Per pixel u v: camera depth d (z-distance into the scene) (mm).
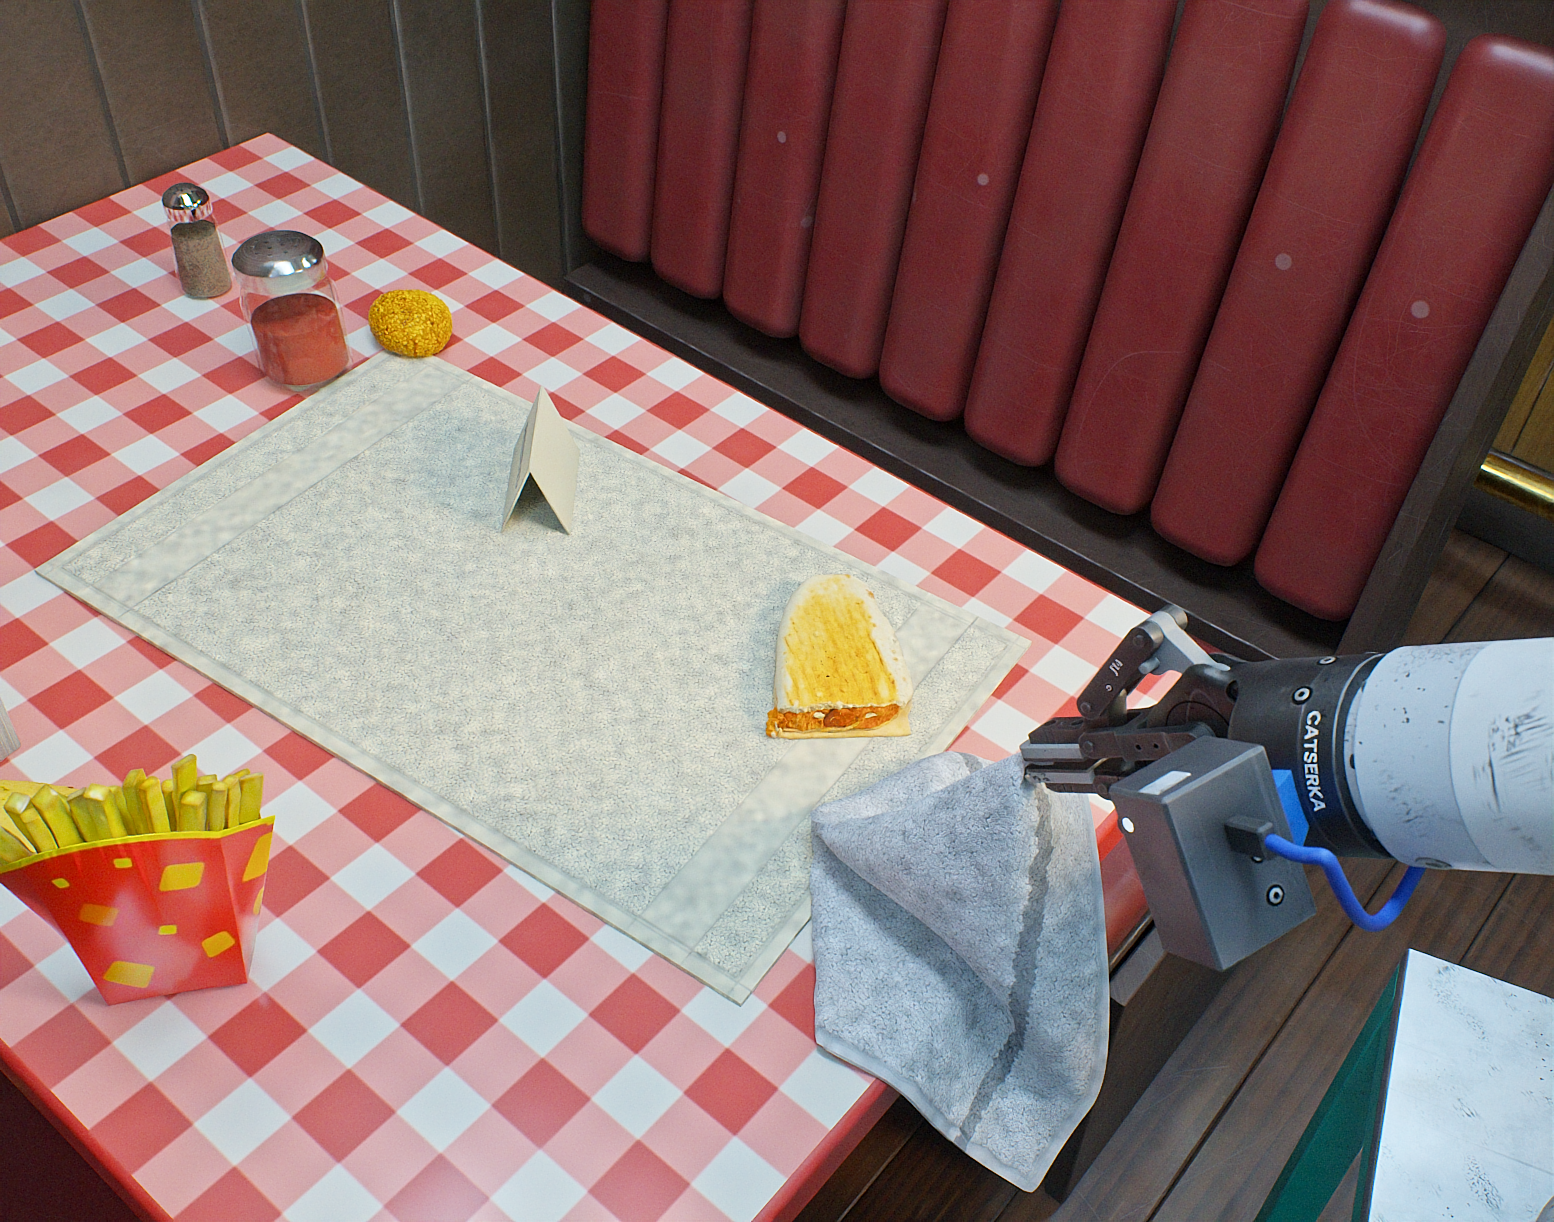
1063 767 690
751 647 975
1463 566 2216
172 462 1081
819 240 1533
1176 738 622
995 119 1353
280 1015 782
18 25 1199
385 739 907
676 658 965
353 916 825
